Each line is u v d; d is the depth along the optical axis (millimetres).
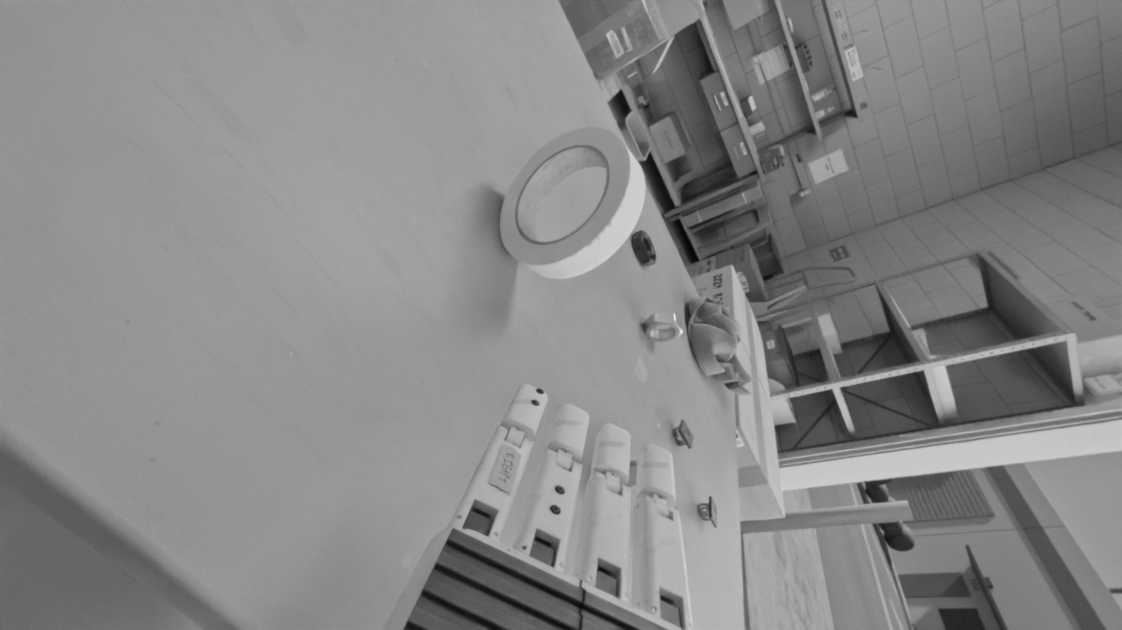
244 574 159
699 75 4252
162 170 175
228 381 173
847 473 2731
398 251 264
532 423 181
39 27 157
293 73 240
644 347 550
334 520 189
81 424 137
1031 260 3186
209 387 167
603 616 111
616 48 1937
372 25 306
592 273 487
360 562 193
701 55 4167
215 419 165
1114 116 3645
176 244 172
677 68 4270
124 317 153
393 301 250
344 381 212
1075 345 2115
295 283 206
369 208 256
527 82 496
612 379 450
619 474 179
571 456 178
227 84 208
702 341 708
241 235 193
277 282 200
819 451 2711
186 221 177
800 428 3013
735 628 522
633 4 1840
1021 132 3849
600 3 1869
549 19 625
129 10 183
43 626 624
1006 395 2509
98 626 665
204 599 149
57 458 131
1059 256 3094
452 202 321
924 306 3339
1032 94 3707
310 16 262
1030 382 2501
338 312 220
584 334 429
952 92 3833
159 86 184
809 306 3218
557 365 372
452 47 385
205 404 164
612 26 1898
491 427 285
